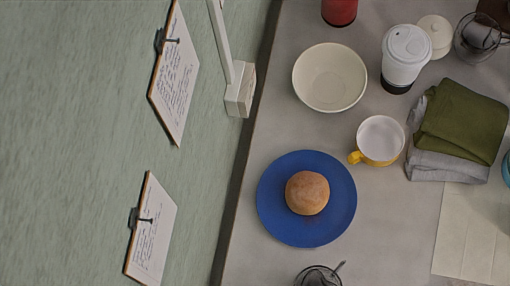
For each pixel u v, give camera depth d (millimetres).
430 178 1418
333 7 1403
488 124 1410
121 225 745
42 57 472
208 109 1084
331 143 1444
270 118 1452
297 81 1423
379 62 1473
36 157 497
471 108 1413
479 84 1466
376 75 1468
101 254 695
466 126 1403
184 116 901
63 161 550
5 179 455
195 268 1239
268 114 1454
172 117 844
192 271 1215
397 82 1388
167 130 840
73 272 623
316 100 1445
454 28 1487
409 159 1404
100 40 575
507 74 1470
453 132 1397
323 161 1424
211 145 1167
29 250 517
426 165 1401
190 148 1011
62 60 507
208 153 1155
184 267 1137
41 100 486
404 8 1494
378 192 1427
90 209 637
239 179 1578
